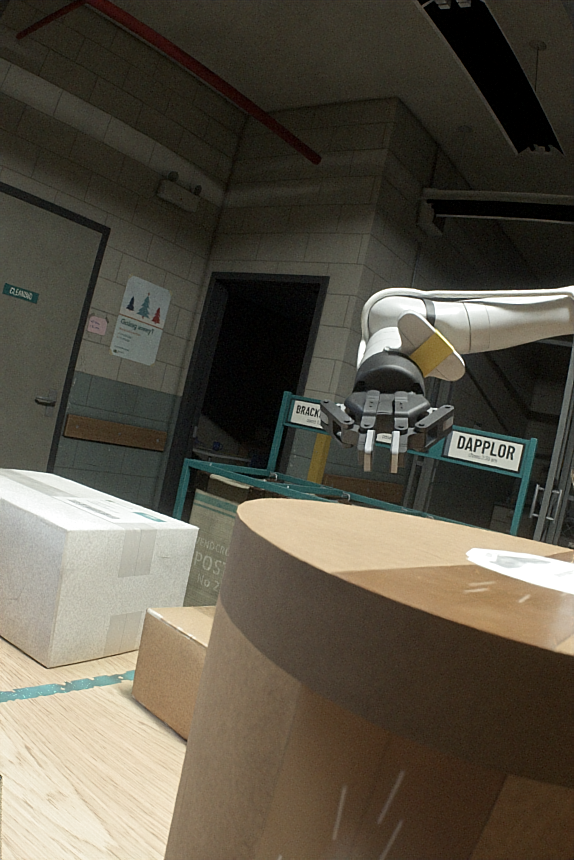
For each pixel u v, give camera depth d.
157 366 4.361
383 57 3.353
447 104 3.716
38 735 0.428
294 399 2.849
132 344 4.148
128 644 0.646
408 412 0.595
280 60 3.640
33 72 3.092
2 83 2.960
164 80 3.858
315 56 3.511
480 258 5.270
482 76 2.433
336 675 0.119
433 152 4.287
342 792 0.113
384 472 4.482
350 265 3.842
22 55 2.998
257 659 0.140
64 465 3.883
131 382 4.203
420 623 0.109
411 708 0.107
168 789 0.406
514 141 2.899
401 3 2.764
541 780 0.093
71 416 3.831
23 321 3.453
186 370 4.516
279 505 0.221
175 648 0.509
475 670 0.102
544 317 0.783
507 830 0.094
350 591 0.121
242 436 8.906
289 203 4.183
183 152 4.145
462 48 2.257
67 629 0.565
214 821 0.142
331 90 3.908
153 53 3.724
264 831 0.125
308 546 0.151
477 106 3.630
